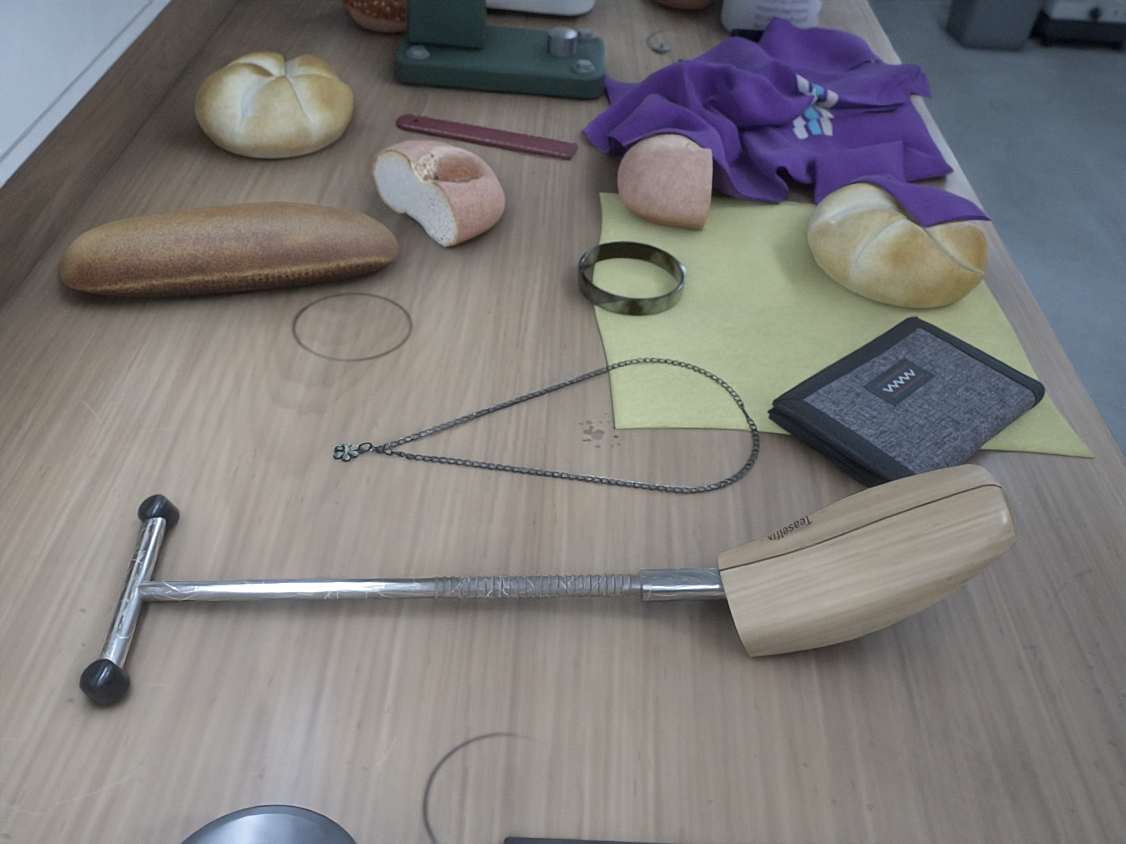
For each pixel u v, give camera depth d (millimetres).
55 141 595
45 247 593
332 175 690
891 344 564
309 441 493
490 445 501
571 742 382
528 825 357
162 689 386
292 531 449
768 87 744
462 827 354
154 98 737
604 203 688
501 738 381
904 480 434
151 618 409
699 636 424
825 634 408
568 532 462
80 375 516
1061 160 2942
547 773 372
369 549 445
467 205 615
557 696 397
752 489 492
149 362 528
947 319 615
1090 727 405
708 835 359
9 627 401
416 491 474
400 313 577
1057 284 2425
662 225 673
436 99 791
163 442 485
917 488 424
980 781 383
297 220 566
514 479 485
